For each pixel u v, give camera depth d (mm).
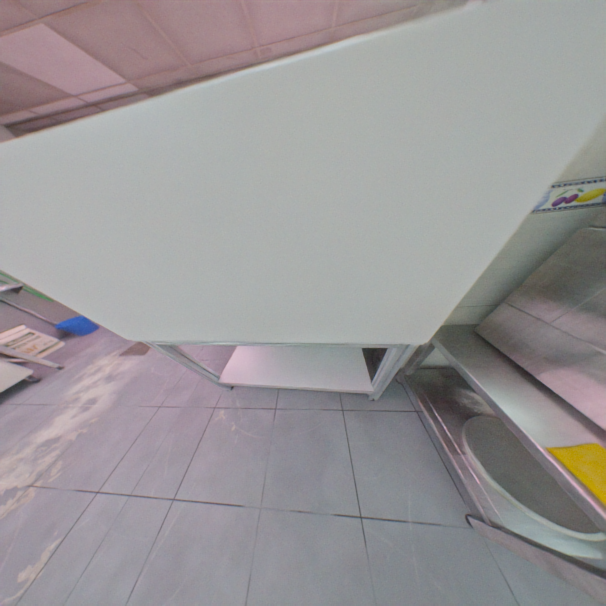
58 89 1417
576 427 357
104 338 1887
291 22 1146
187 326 502
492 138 165
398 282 306
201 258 308
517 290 455
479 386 454
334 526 618
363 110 159
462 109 153
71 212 265
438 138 168
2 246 332
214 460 827
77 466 871
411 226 232
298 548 587
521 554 416
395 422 875
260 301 383
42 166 220
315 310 389
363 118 163
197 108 168
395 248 258
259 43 1260
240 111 167
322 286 331
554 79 137
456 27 125
